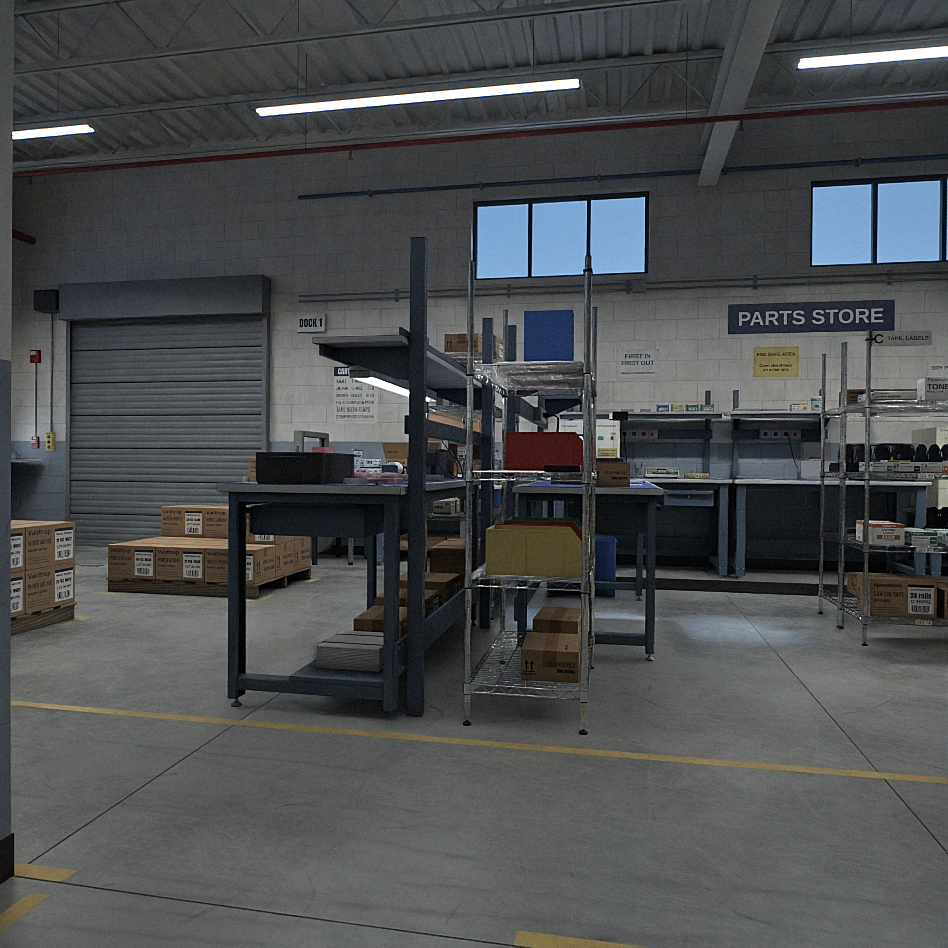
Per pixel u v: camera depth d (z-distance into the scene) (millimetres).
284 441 8144
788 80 6912
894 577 4171
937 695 3211
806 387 7093
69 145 8408
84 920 1582
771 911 1638
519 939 1534
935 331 6870
